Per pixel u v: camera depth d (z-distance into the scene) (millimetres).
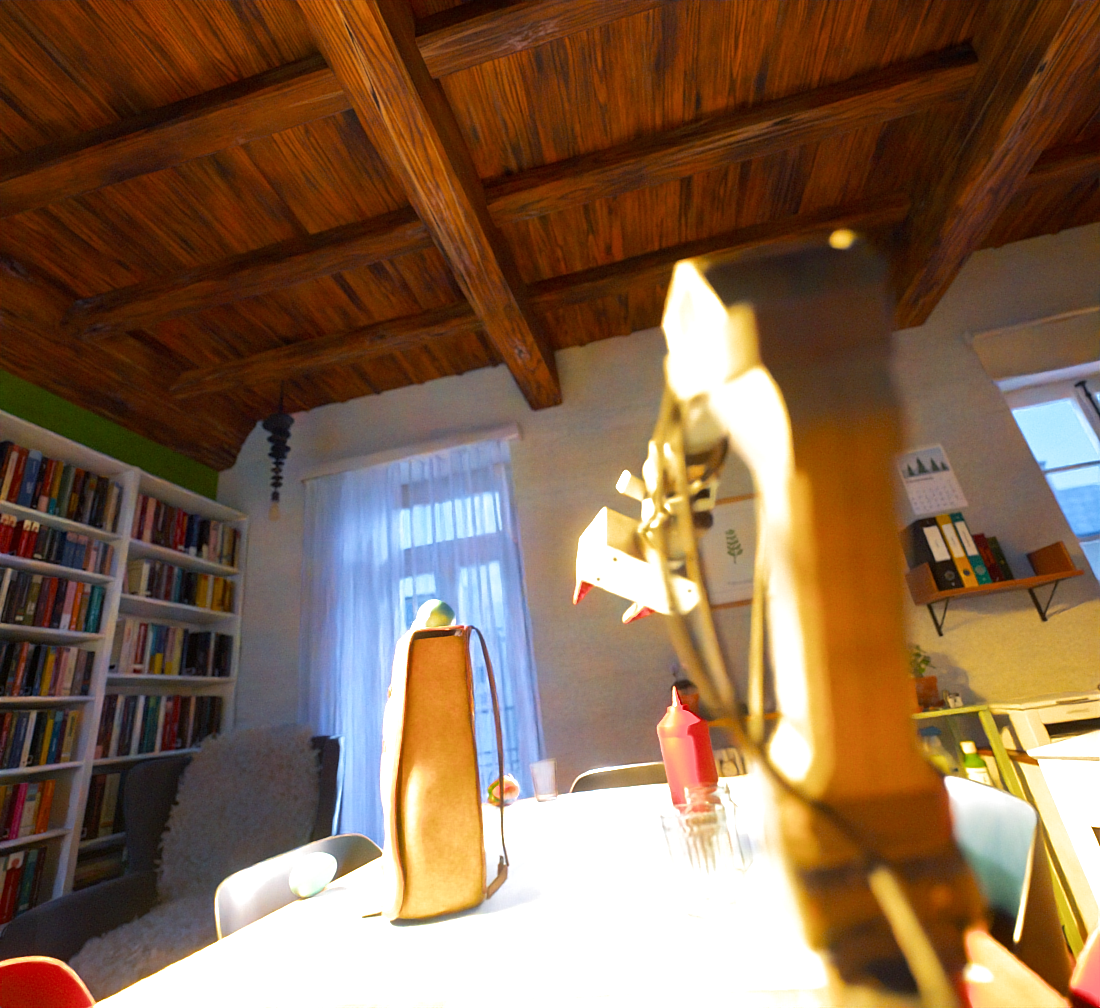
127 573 2689
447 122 1883
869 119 2127
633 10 1691
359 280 2698
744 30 1890
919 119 2288
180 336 2889
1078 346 2778
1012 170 2105
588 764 2592
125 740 2432
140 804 2202
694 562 310
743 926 564
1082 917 1821
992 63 1929
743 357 235
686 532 313
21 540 2174
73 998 680
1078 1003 474
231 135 1870
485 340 3236
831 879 253
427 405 3496
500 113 2041
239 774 2413
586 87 1995
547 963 543
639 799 1355
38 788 2066
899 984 236
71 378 2635
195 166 2075
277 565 3314
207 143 1884
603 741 2613
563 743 2645
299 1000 539
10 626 2054
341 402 3626
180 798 2389
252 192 2201
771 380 229
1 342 2357
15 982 665
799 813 252
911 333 3003
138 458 3061
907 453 221
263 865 1040
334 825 2294
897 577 230
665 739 850
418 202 1906
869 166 2457
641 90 2032
